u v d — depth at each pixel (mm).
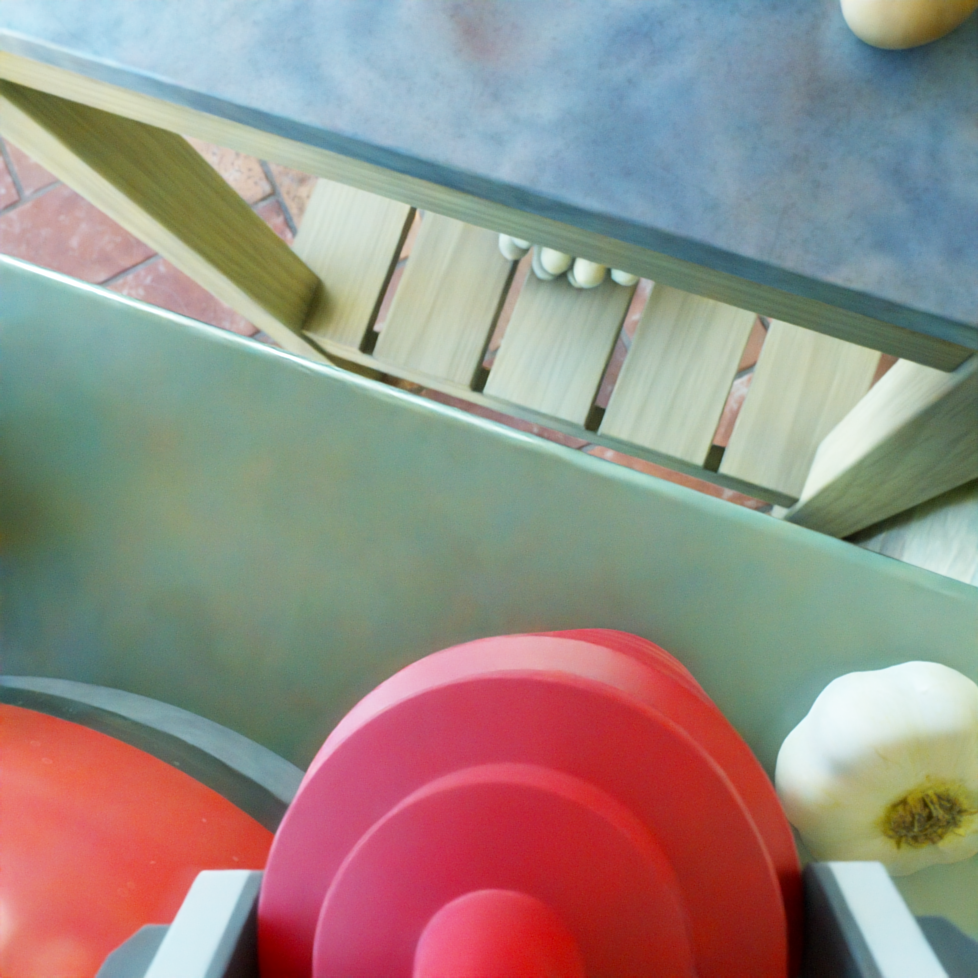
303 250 1004
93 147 624
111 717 257
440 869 95
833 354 928
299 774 275
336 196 1004
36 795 214
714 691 266
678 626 269
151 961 107
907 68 343
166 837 218
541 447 278
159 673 286
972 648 259
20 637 293
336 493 284
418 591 279
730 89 350
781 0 350
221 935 103
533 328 967
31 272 303
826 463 817
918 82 342
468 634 276
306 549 284
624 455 1227
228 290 884
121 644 289
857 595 263
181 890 208
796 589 265
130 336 296
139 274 1330
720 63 351
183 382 293
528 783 95
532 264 972
